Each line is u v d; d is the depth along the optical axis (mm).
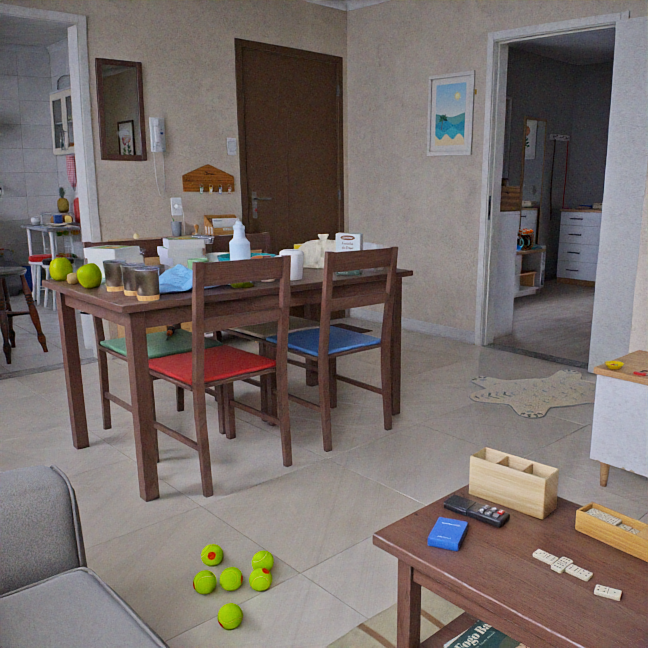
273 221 5108
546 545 1378
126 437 3061
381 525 2296
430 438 3078
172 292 2449
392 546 1374
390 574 2013
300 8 4940
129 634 1110
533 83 7259
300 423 3251
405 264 5271
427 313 5190
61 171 7052
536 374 4146
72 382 2838
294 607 1852
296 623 1785
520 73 7056
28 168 6914
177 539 2196
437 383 3929
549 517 1493
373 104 5227
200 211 4650
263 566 1982
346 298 2827
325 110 5282
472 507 1495
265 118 4898
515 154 7252
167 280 2629
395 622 1783
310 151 5246
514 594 1212
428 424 3256
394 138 5129
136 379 2330
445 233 4923
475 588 1229
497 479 1538
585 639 1092
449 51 4624
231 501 2459
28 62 6700
